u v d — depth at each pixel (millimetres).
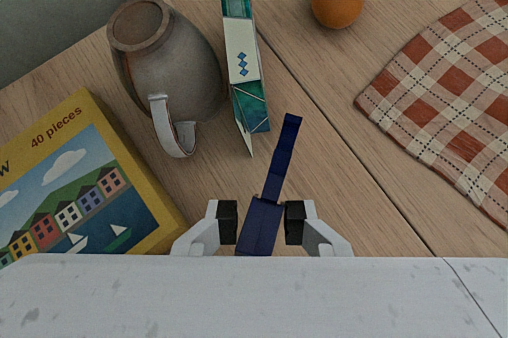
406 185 277
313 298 103
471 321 95
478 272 109
